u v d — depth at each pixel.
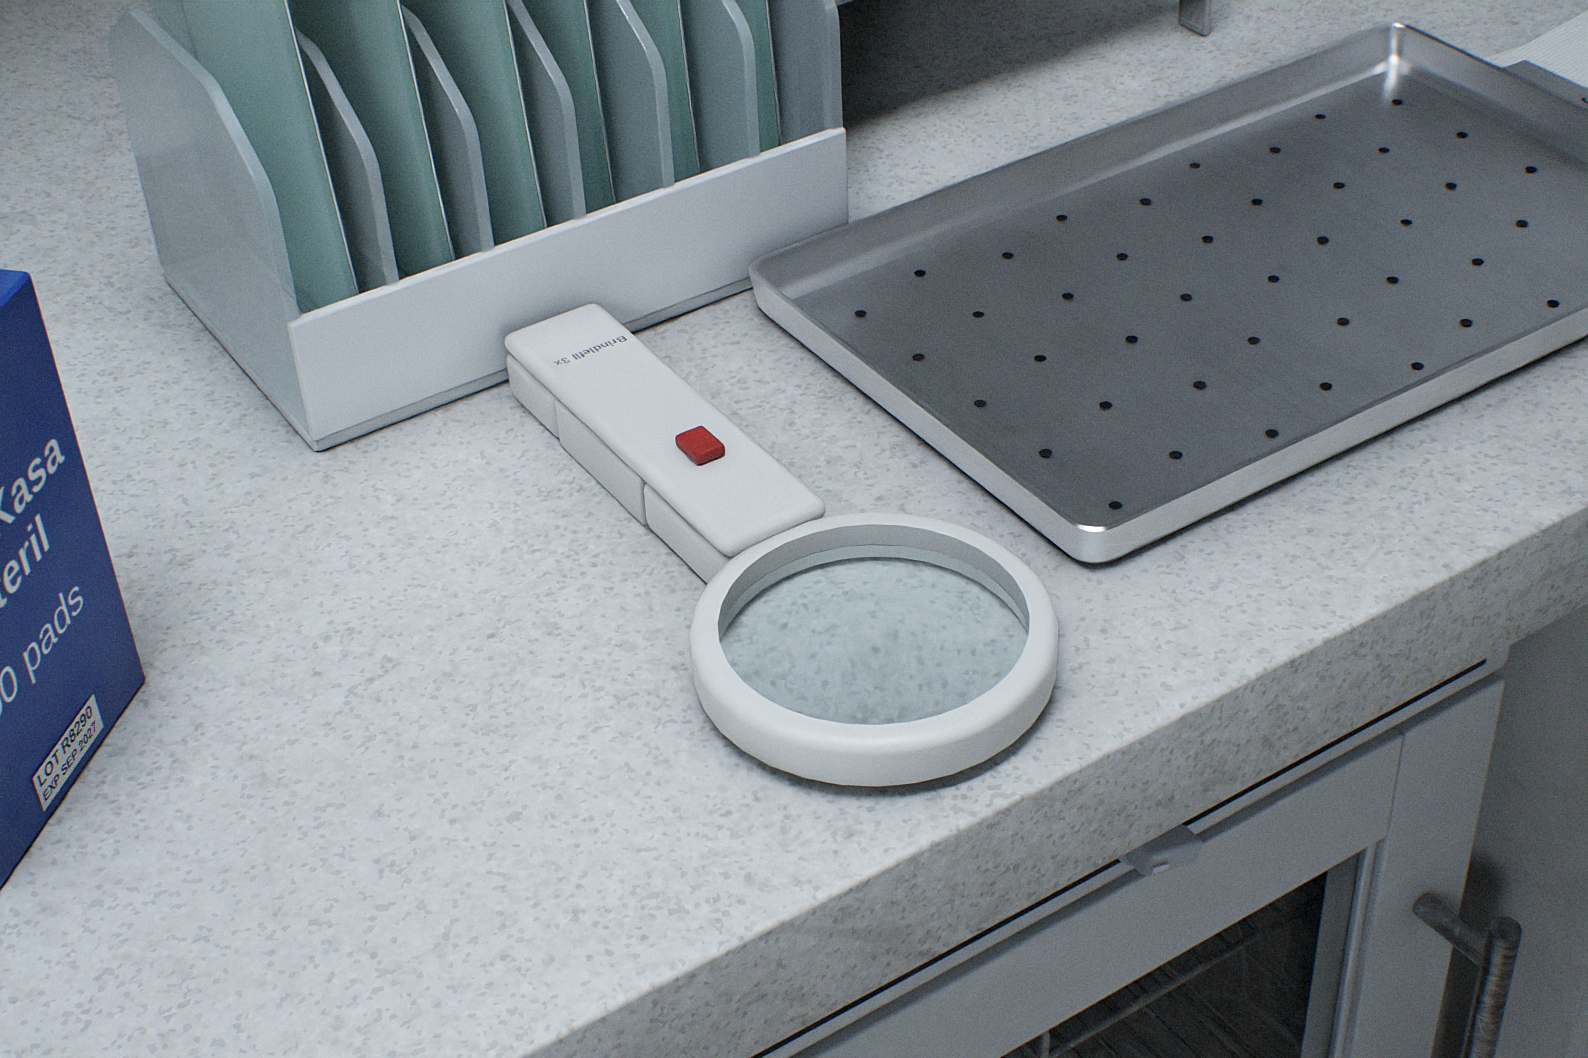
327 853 0.529
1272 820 0.774
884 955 0.535
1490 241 0.714
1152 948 0.772
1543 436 0.636
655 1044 0.503
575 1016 0.487
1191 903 0.772
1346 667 0.585
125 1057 0.484
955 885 0.537
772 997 0.519
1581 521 0.614
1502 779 0.873
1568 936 0.874
